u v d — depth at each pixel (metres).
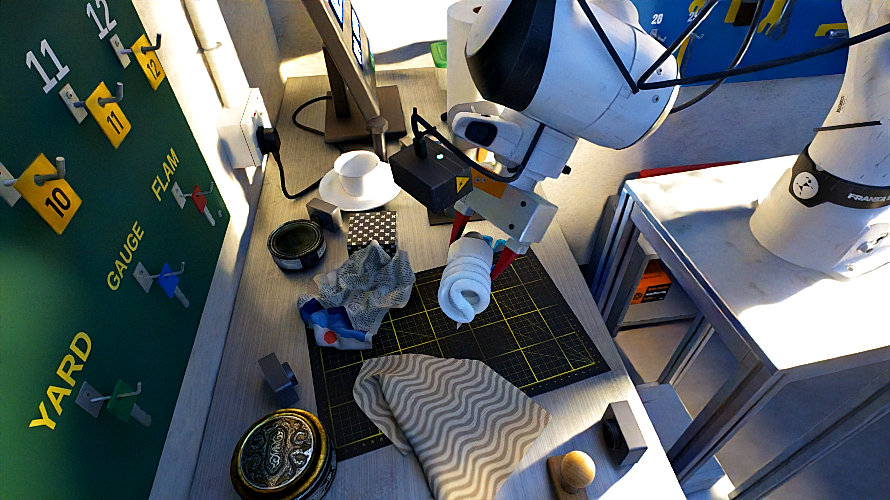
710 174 0.837
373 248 0.683
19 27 0.311
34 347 0.295
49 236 0.317
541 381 0.574
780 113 1.492
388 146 0.955
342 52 0.775
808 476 1.402
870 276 0.661
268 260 0.731
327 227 0.772
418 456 0.496
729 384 0.649
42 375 0.298
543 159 0.470
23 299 0.290
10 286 0.282
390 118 1.000
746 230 0.732
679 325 1.795
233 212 0.716
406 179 0.420
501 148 0.473
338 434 0.531
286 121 1.033
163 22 0.555
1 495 0.261
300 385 0.578
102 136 0.386
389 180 0.854
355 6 1.098
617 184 1.611
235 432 0.537
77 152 0.354
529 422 0.538
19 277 0.289
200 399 0.544
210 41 0.644
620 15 0.404
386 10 1.114
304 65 1.179
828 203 0.620
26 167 0.304
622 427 0.490
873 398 0.812
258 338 0.628
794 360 0.568
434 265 0.718
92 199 0.365
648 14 1.190
